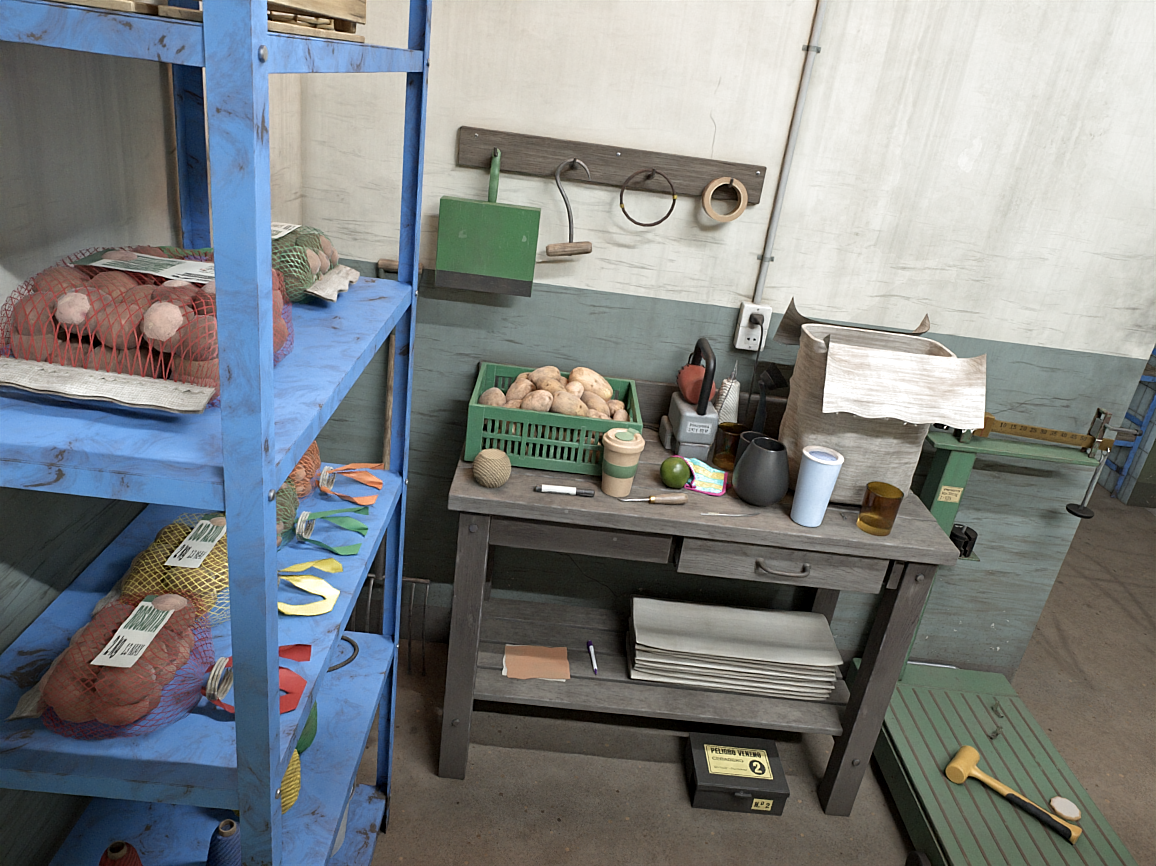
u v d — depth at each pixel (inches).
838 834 84.83
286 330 41.39
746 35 76.82
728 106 79.26
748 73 78.10
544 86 78.59
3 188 38.44
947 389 70.08
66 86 42.30
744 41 77.02
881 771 93.71
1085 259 85.01
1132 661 120.12
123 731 37.77
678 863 79.25
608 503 72.98
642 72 78.09
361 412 91.91
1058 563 99.52
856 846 83.74
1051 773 87.60
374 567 99.93
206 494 29.94
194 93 53.57
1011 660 105.27
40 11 23.74
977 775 84.35
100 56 44.99
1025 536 98.04
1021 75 78.13
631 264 85.30
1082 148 80.71
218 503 30.09
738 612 91.52
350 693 63.67
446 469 94.68
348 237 84.26
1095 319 87.52
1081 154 80.93
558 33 76.78
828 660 86.04
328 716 61.24
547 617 95.63
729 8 75.93
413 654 101.74
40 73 40.12
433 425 92.51
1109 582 140.90
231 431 28.79
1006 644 104.28
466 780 85.11
